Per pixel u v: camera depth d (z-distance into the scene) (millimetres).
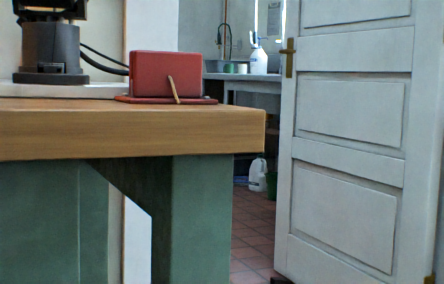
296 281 2335
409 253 1719
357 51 1927
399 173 1751
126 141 426
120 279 1101
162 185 491
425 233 1657
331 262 2100
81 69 629
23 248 441
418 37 1662
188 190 475
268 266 2585
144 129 431
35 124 395
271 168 5048
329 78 2103
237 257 2700
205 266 492
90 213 946
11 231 435
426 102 1639
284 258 2422
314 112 2191
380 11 1822
